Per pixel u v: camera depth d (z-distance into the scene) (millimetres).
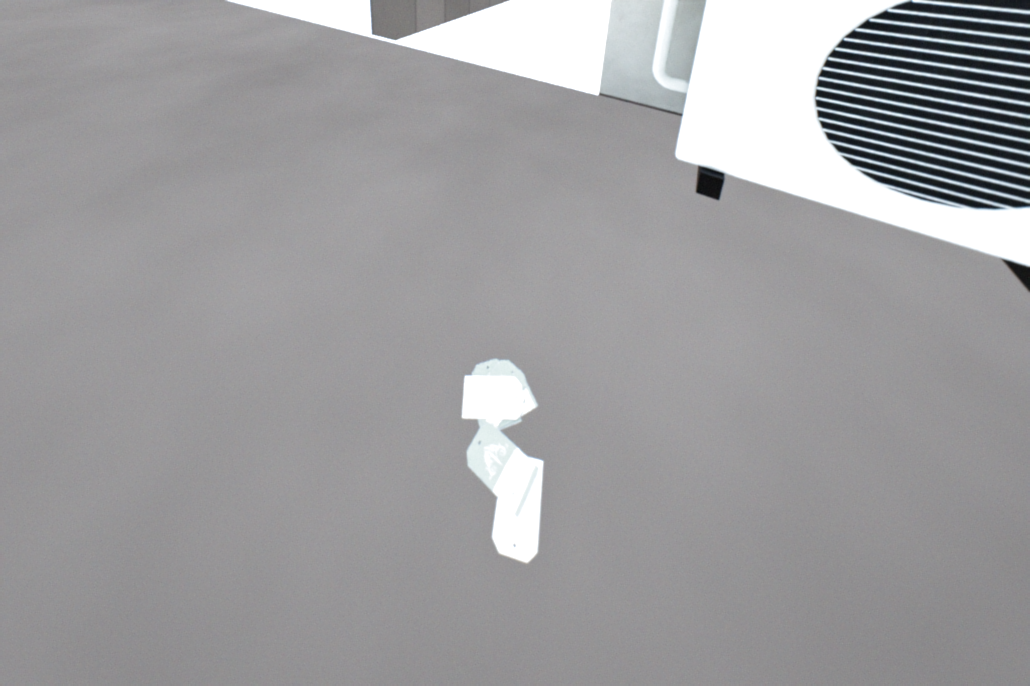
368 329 697
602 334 705
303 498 493
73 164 1095
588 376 639
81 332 671
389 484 509
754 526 487
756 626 417
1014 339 728
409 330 698
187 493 493
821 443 568
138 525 466
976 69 766
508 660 392
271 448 538
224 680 375
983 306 791
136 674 376
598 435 566
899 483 530
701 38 1009
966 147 800
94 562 439
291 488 502
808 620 422
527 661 392
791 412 603
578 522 484
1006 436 586
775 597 436
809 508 504
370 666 386
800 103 931
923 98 815
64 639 393
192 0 3018
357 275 799
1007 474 544
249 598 420
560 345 684
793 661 398
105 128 1275
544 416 585
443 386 617
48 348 645
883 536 483
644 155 1256
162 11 2676
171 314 707
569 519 486
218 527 468
